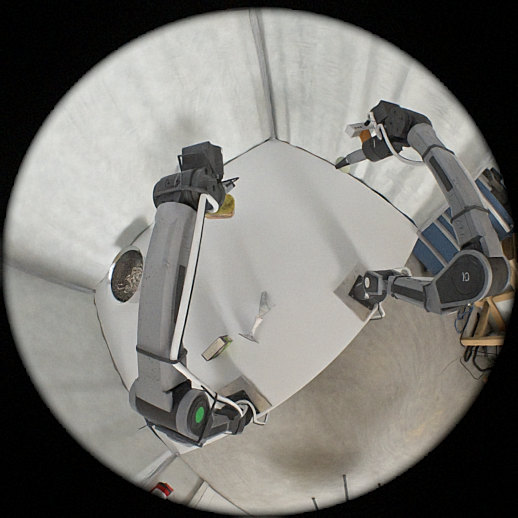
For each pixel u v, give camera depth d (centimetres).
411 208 50.7
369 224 56.5
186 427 10.4
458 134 16.5
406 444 52.5
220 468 72.0
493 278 6.2
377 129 21.1
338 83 34.0
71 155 26.2
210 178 20.3
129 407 39.5
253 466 71.9
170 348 13.5
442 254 78.0
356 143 51.8
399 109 14.0
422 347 87.2
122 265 58.6
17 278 22.0
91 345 45.6
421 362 82.6
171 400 11.6
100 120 26.7
